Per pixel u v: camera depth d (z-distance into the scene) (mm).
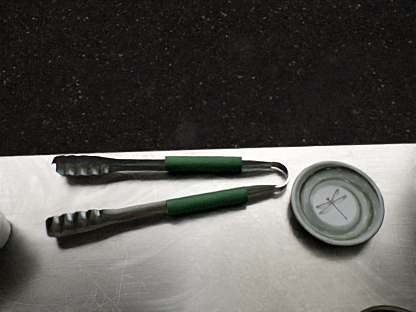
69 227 504
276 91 1410
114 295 494
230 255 509
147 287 496
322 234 502
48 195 554
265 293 488
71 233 509
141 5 1613
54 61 1502
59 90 1444
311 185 535
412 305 480
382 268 498
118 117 1386
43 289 500
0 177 568
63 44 1537
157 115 1384
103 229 530
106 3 1623
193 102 1402
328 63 1455
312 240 514
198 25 1557
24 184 562
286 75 1439
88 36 1551
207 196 518
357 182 532
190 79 1446
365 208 519
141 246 518
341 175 538
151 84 1442
